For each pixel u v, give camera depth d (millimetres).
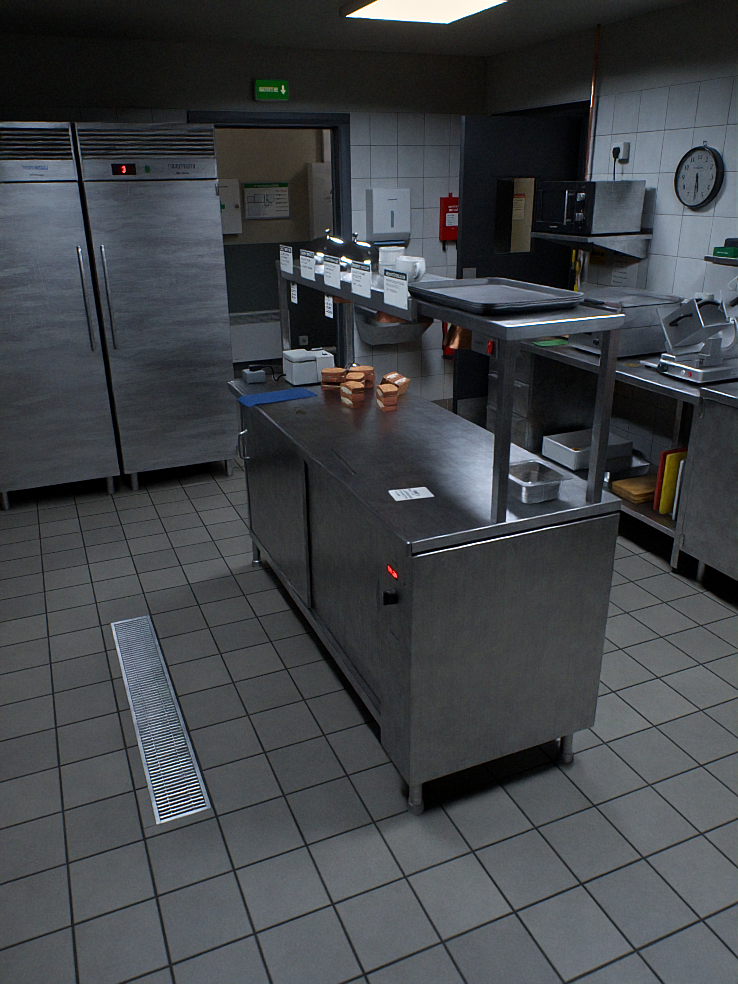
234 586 3525
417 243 5547
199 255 4251
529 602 2087
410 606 1938
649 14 3927
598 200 3975
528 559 2031
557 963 1812
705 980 1768
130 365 4308
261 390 3240
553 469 2128
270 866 2081
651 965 1804
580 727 2354
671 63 3850
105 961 1834
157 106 4598
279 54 4762
